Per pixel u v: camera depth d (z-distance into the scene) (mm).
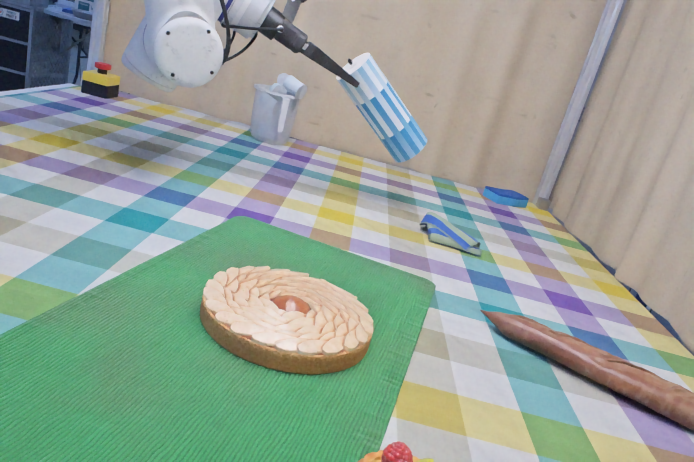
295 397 494
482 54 1516
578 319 852
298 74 1568
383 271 822
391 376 565
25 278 570
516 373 645
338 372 547
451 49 1521
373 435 473
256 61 1570
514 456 502
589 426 579
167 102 1607
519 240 1192
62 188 818
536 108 1550
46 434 386
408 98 1560
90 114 1269
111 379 455
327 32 1520
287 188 1114
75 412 412
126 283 603
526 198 1508
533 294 905
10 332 478
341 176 1323
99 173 918
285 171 1234
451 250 1010
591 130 1437
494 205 1452
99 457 379
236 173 1122
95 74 1445
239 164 1191
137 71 955
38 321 502
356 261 832
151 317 554
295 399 491
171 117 1455
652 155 1121
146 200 858
